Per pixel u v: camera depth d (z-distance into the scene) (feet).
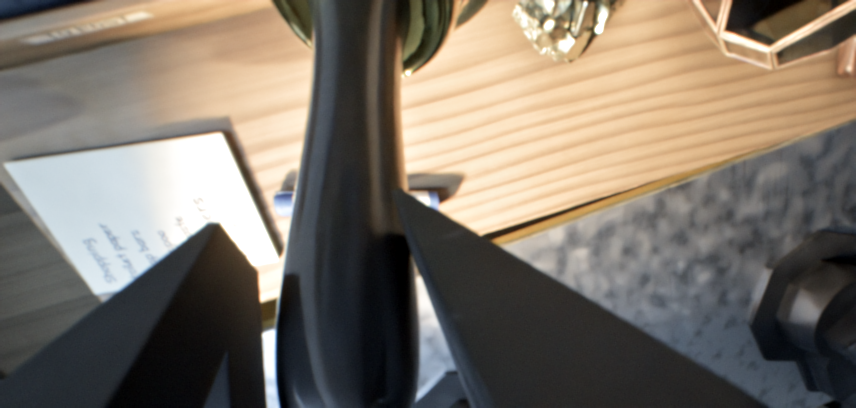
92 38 0.968
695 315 2.208
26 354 3.590
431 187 1.389
